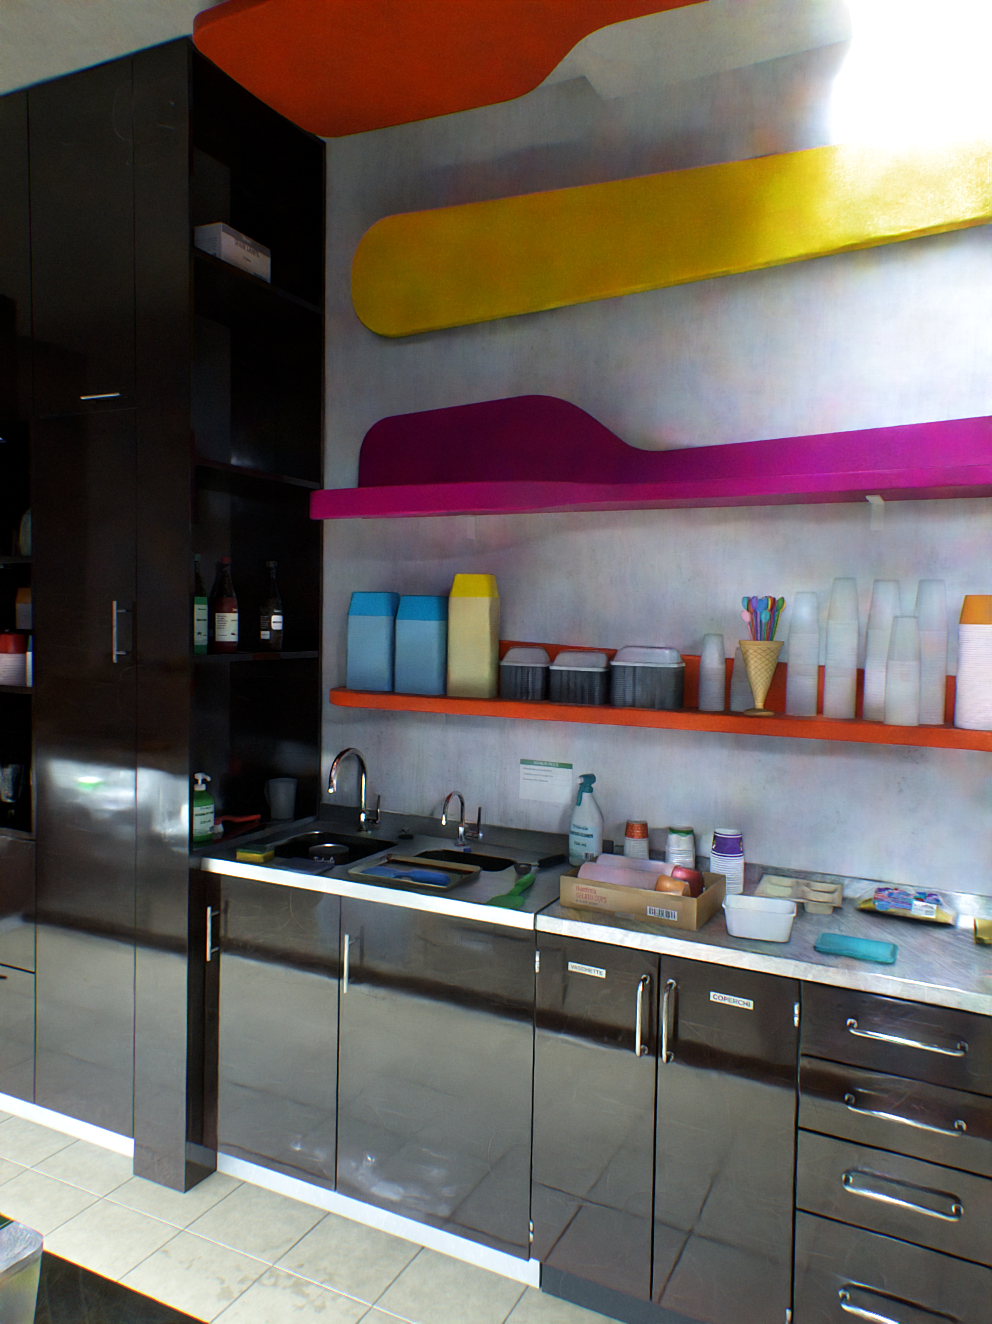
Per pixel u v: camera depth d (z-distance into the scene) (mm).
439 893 2383
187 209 2572
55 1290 1004
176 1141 2720
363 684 2879
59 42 2606
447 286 2806
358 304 2947
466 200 2870
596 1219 2202
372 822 3006
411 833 3026
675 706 2468
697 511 2591
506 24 2261
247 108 2847
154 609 2685
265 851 2635
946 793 2343
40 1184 2753
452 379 2914
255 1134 2674
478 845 2887
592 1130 2198
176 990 2701
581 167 2704
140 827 2741
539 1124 2258
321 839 3037
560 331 2750
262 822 3053
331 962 2535
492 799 2907
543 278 2669
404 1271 2413
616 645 2709
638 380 2652
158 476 2659
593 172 2688
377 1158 2490
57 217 2792
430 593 2978
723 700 2531
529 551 2820
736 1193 2053
